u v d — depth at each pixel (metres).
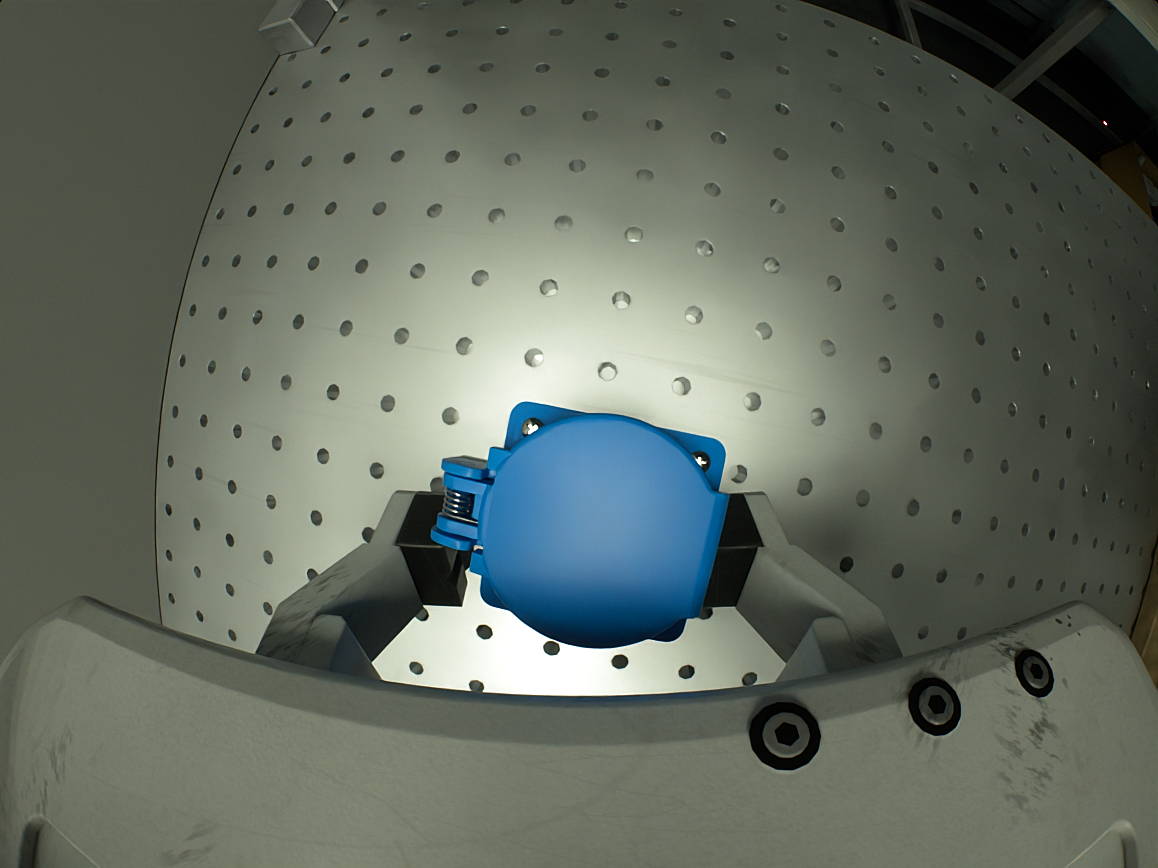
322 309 0.162
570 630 0.068
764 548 0.075
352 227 0.161
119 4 0.058
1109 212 0.132
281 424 0.164
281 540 0.165
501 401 0.158
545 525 0.068
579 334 0.155
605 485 0.067
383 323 0.160
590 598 0.068
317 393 0.162
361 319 0.161
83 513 0.123
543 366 0.156
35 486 0.095
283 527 0.165
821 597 0.064
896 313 0.147
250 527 0.166
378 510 0.161
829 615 0.063
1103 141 0.741
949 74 0.140
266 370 0.164
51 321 0.095
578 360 0.156
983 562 0.146
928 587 0.148
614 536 0.067
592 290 0.155
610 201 0.154
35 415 0.094
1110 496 0.138
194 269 0.167
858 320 0.149
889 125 0.145
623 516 0.067
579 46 0.153
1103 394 0.138
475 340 0.158
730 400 0.153
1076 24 0.196
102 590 0.132
